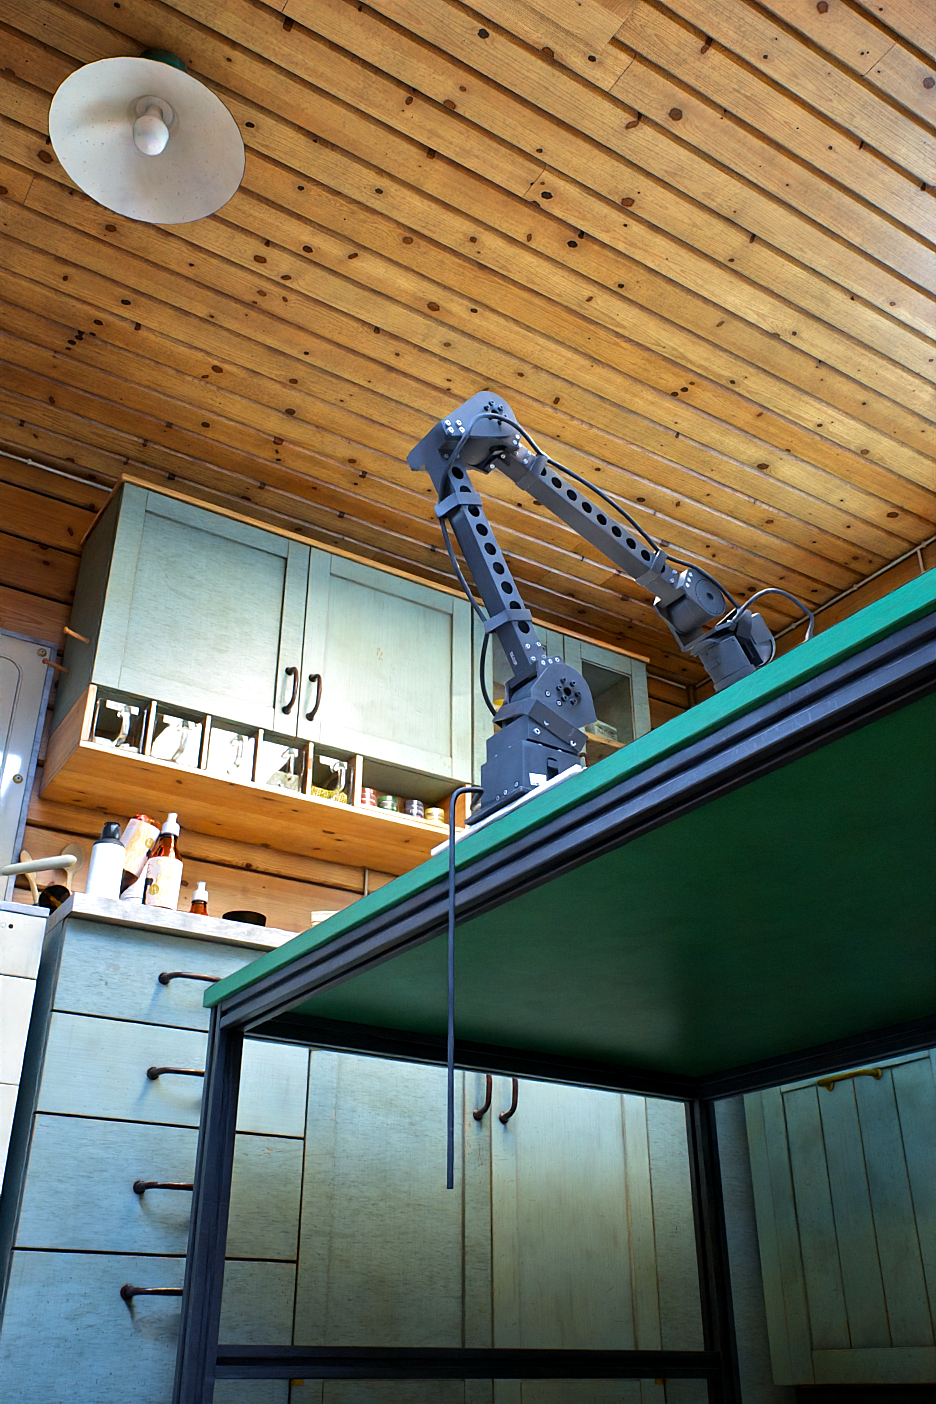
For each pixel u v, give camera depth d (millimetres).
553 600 3592
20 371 2774
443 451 1563
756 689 1079
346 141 2269
